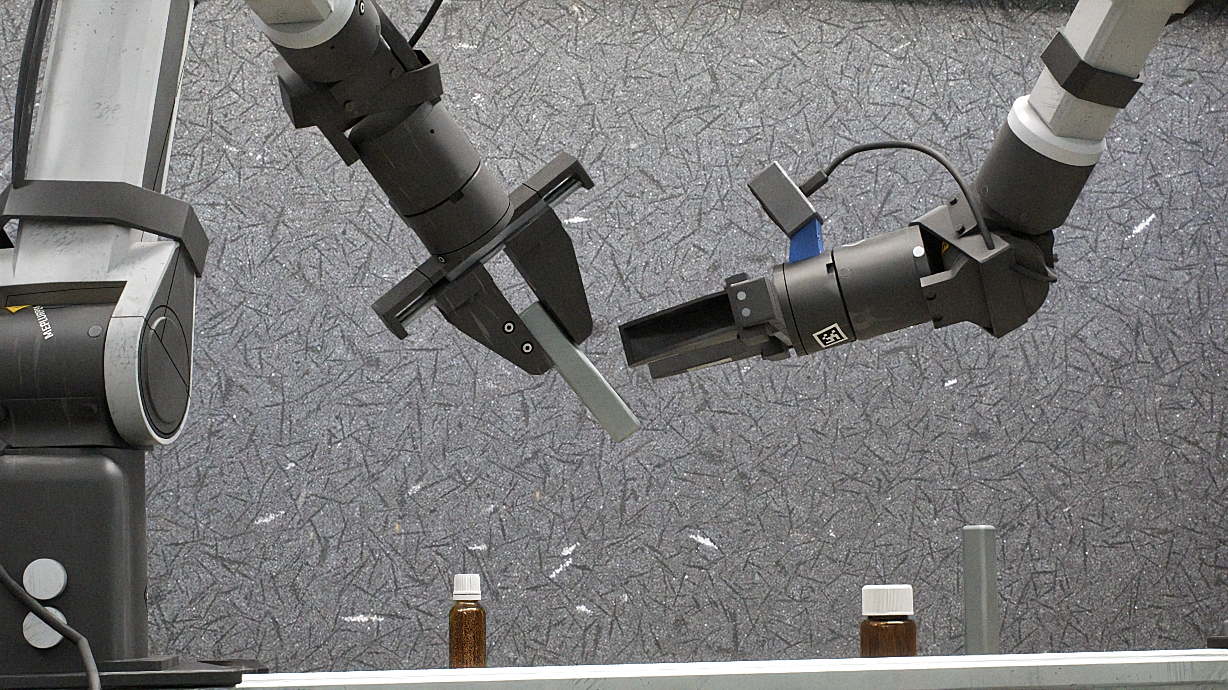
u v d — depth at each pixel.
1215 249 2.276
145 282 1.076
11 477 1.032
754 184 1.554
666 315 1.525
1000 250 1.488
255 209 2.026
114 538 1.034
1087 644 2.204
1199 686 1.178
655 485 2.103
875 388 2.168
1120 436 2.231
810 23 2.181
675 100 2.139
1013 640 2.184
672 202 2.130
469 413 2.062
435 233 1.516
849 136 2.182
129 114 1.117
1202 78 2.287
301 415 2.022
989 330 1.532
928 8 2.215
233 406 2.007
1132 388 2.239
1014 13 2.238
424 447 2.049
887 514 2.161
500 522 2.062
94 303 1.081
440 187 1.500
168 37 1.148
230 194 2.022
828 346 1.552
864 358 2.167
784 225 1.548
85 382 1.056
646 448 2.104
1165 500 2.239
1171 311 2.257
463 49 2.089
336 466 2.027
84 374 1.055
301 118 1.469
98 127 1.117
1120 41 1.438
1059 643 2.196
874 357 2.170
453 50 2.086
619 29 2.130
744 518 2.123
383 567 2.031
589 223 2.107
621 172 2.119
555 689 1.083
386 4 2.073
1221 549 2.250
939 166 2.204
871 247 1.536
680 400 2.116
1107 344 2.236
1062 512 2.209
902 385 2.175
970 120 2.217
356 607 2.021
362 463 2.033
